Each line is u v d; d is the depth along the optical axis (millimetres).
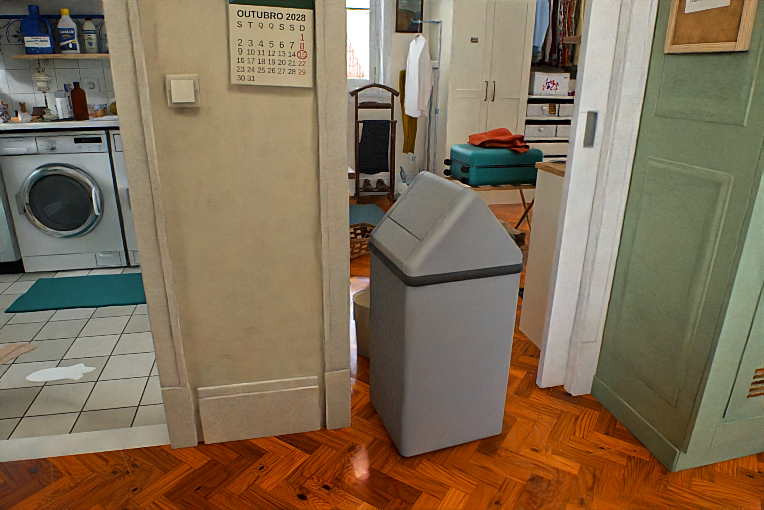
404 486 1470
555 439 1667
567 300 1820
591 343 1828
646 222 1575
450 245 1362
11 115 3173
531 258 2256
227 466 1536
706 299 1366
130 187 1317
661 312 1535
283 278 1512
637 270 1629
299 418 1671
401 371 1484
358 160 4698
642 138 1569
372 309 1697
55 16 3044
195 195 1376
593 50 1524
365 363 2111
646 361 1612
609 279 1748
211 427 1611
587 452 1606
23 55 2910
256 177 1396
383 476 1507
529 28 4290
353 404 1844
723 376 1388
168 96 1271
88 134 2816
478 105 4430
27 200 2820
